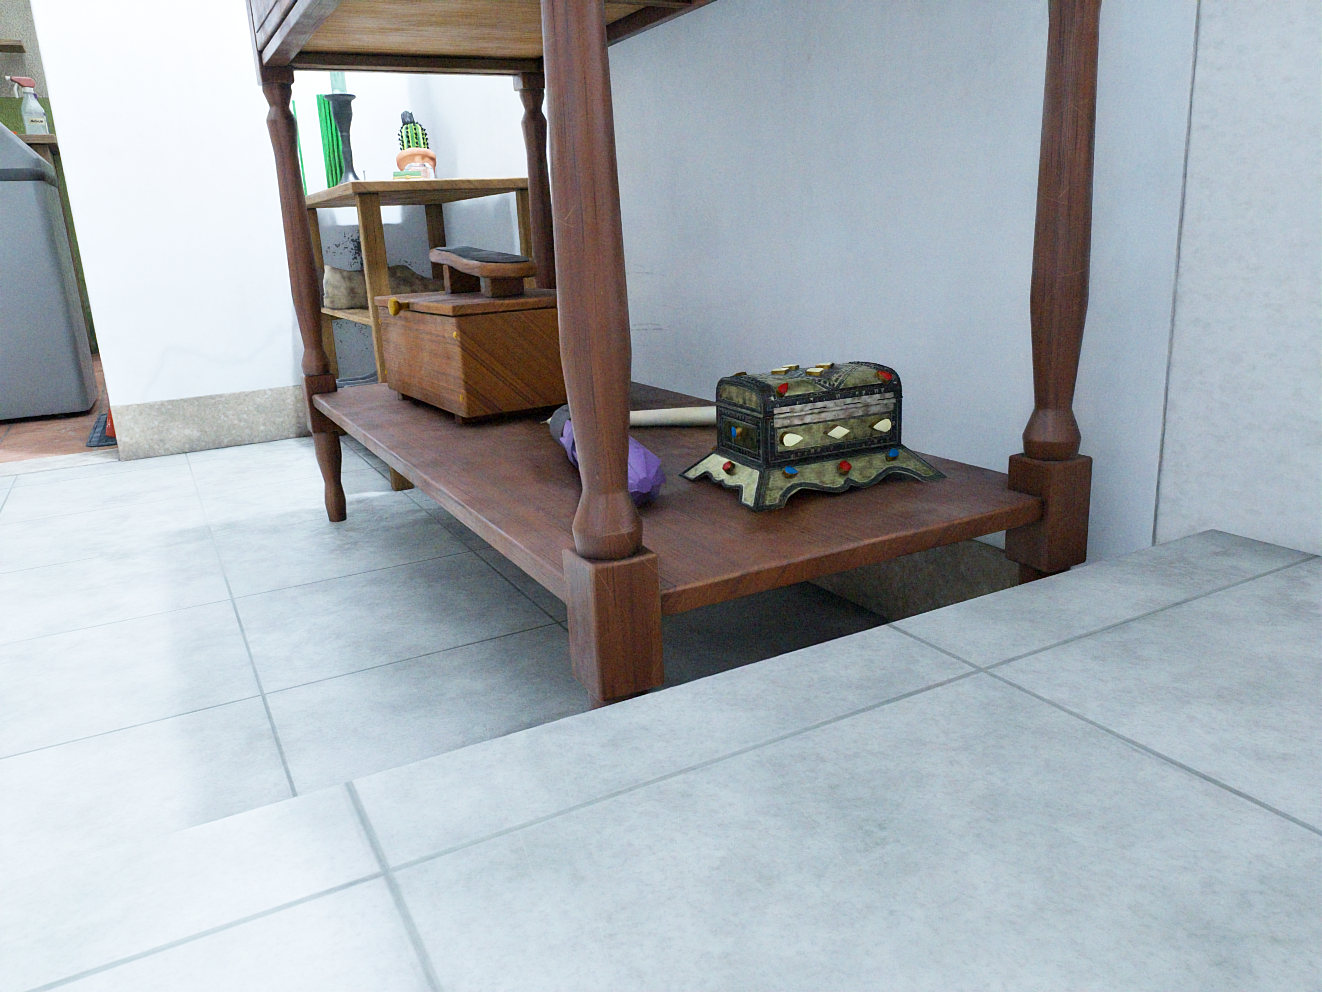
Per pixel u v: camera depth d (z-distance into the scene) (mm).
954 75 831
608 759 428
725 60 1125
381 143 2112
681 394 1257
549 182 1534
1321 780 386
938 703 463
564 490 817
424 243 2199
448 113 2041
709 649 968
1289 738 418
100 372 3547
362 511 1531
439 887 349
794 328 1093
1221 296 660
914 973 299
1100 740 423
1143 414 726
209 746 828
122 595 1207
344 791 414
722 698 478
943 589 936
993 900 328
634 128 1343
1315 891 325
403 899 344
